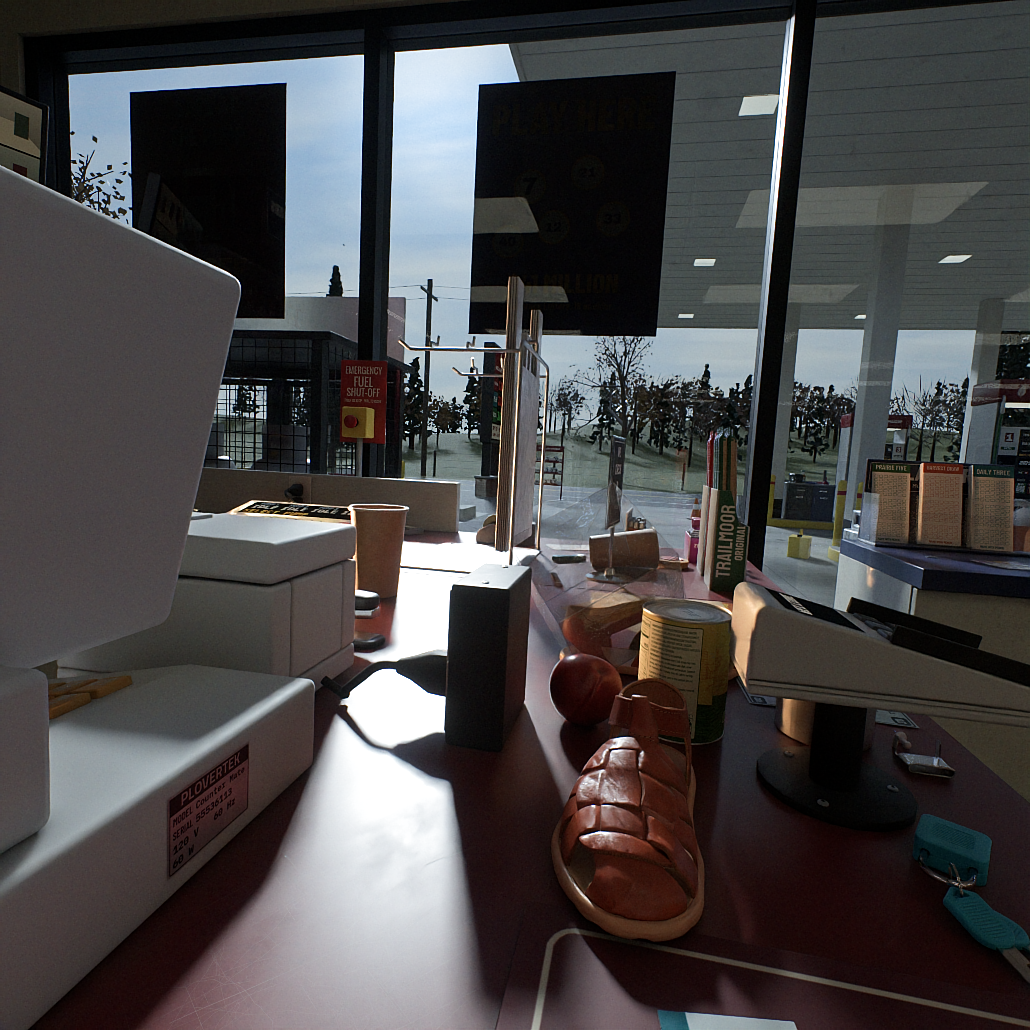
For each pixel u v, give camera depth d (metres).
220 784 0.319
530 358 1.256
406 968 0.261
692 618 0.492
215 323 0.302
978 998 0.258
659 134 1.683
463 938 0.278
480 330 1.826
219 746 0.318
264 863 0.321
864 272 10.412
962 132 6.099
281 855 0.328
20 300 0.211
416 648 0.681
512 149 1.762
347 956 0.265
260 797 0.356
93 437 0.256
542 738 0.479
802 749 0.471
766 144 6.480
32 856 0.226
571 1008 0.242
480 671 0.449
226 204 1.948
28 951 0.220
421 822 0.363
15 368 0.217
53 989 0.231
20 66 1.964
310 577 0.507
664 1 1.598
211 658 0.467
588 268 1.750
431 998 0.247
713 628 0.475
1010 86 5.367
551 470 16.905
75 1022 0.231
